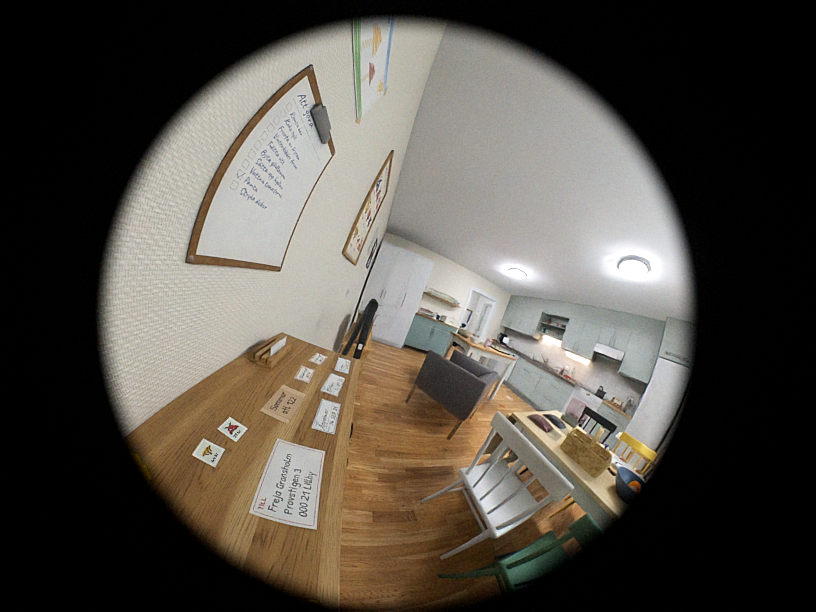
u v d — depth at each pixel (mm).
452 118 604
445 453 1122
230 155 73
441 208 1909
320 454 150
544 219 1125
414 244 3810
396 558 262
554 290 2467
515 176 870
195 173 50
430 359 1634
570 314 2410
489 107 415
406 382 2255
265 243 220
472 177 1135
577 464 303
